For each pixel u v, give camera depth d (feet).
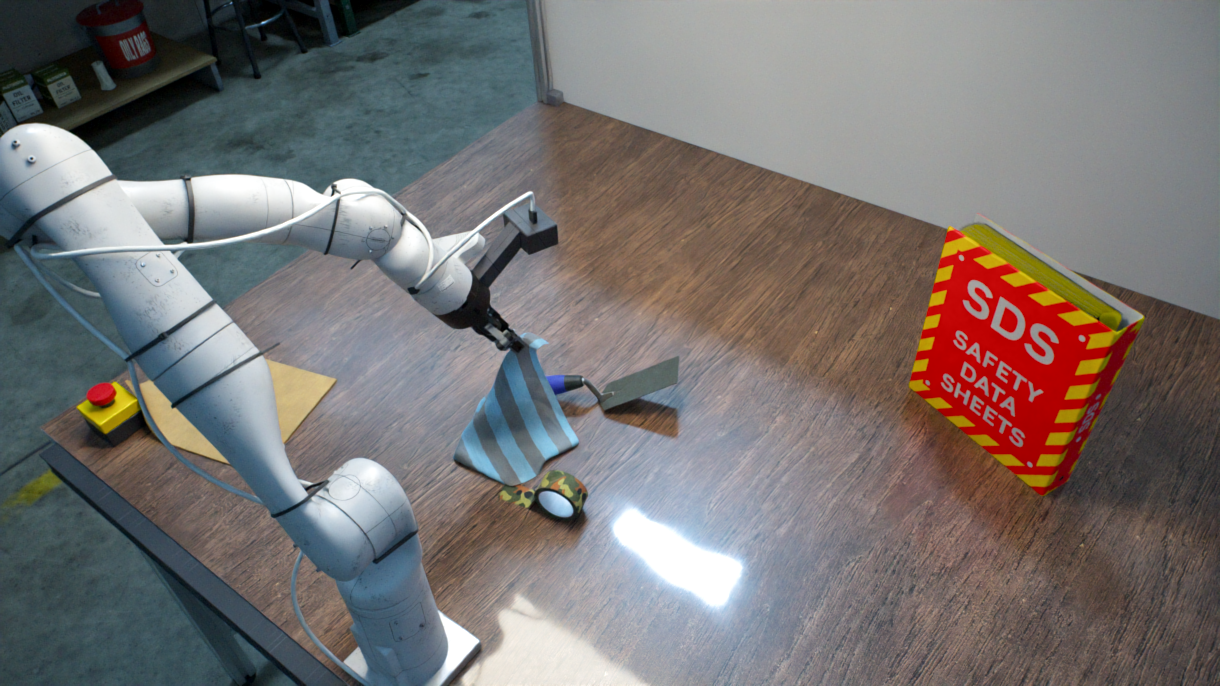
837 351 4.912
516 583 3.982
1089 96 4.665
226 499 4.406
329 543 2.871
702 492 4.283
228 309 5.448
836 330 5.031
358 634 3.442
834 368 4.822
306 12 14.522
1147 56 4.394
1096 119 4.710
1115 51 4.467
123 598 7.363
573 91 6.923
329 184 11.643
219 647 6.338
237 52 14.601
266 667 6.859
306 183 11.690
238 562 4.140
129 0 12.846
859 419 4.556
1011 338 3.932
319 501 2.932
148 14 14.431
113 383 4.780
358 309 5.383
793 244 5.607
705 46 5.938
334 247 3.286
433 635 3.517
